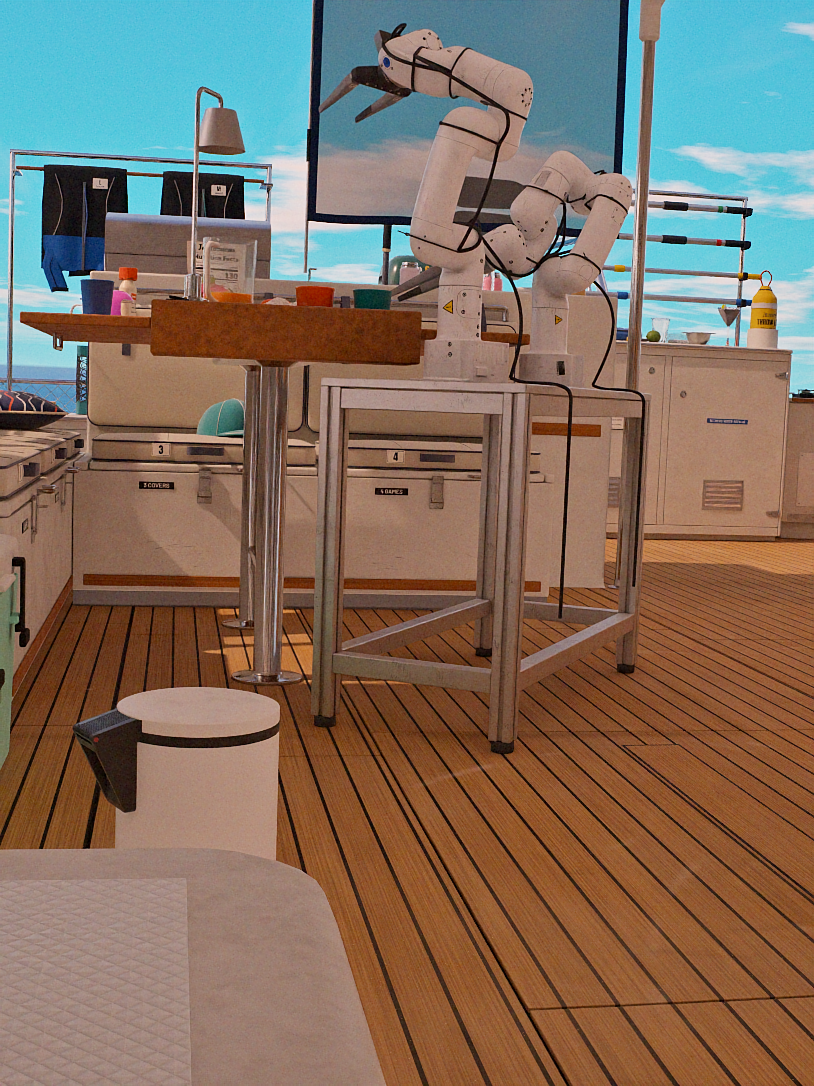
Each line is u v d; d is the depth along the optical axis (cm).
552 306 292.0
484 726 253.8
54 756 221.5
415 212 237.0
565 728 254.5
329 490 244.3
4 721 209.3
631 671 309.4
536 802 206.4
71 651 310.1
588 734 250.5
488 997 137.7
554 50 431.6
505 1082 120.3
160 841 135.8
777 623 391.1
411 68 241.7
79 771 213.4
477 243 243.0
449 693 281.3
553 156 291.1
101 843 180.0
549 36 430.3
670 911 163.2
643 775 223.8
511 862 178.9
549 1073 122.2
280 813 196.2
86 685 275.4
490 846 185.1
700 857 183.5
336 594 245.9
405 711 263.6
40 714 249.4
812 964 148.5
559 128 435.6
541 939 153.3
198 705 139.7
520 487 228.9
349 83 257.6
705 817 201.7
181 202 605.1
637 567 305.9
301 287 255.9
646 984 142.1
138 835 137.0
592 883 172.0
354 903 162.2
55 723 243.2
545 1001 137.2
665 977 144.0
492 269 289.6
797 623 392.4
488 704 272.4
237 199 609.3
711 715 269.7
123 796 135.9
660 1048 127.7
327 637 246.1
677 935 155.8
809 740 251.7
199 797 135.1
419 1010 134.1
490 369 244.6
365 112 271.2
